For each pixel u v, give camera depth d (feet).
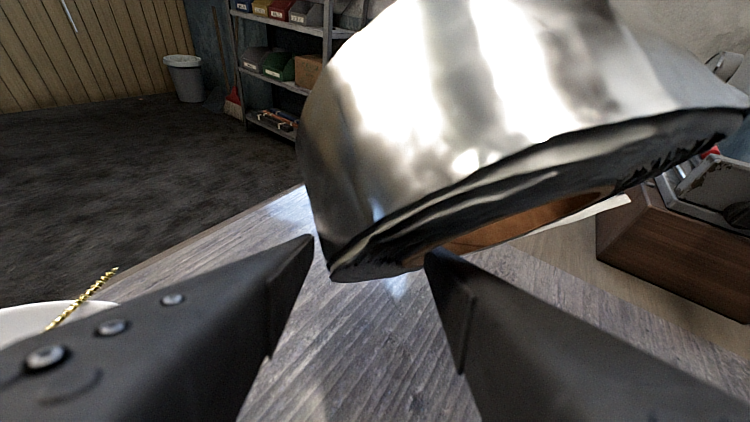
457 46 0.207
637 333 0.880
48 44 6.664
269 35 6.889
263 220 1.072
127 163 5.635
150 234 4.234
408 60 0.223
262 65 6.073
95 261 3.737
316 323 0.767
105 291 0.762
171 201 4.893
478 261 1.046
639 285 1.063
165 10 8.147
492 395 0.165
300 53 6.695
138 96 8.517
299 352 0.701
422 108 0.210
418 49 0.221
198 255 0.899
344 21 5.660
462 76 0.200
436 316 0.834
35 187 4.727
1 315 0.529
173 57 8.378
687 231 0.943
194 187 5.295
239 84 6.763
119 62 7.840
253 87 8.317
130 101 8.135
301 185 1.305
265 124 6.956
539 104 0.178
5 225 4.016
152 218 4.506
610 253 1.110
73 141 6.025
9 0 5.964
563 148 0.173
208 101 8.690
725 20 3.052
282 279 0.228
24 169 5.066
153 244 4.090
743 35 3.030
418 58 0.219
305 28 4.931
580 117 0.171
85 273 3.578
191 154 6.231
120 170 5.418
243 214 1.092
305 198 1.219
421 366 0.712
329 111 0.271
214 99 8.814
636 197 1.091
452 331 0.234
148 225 4.374
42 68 6.755
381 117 0.228
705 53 3.231
